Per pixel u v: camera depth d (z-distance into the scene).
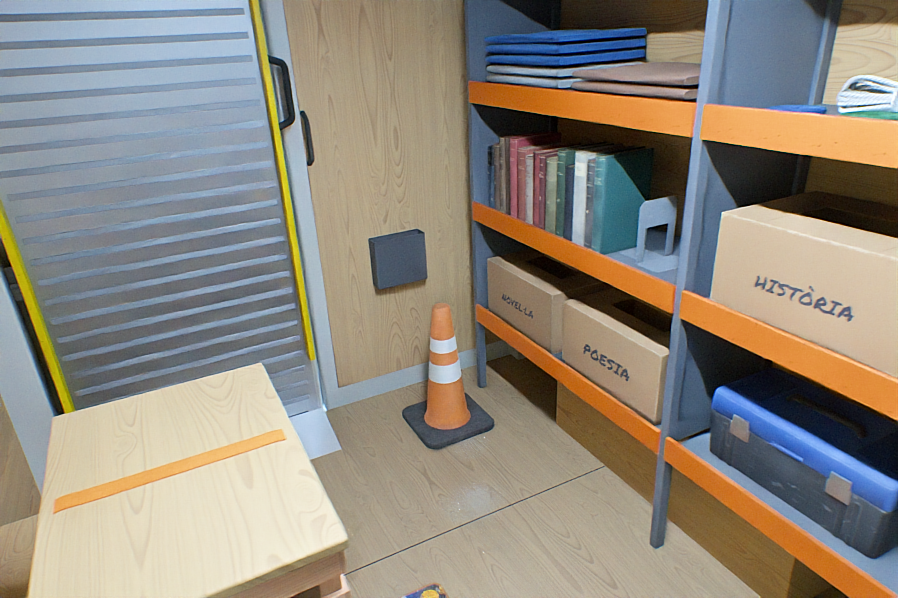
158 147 1.764
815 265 1.121
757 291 1.241
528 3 1.996
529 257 2.213
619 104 1.408
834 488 1.228
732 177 1.329
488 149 2.077
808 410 1.356
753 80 1.258
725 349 1.528
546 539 1.726
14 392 1.805
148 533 0.804
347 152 2.091
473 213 2.153
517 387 2.444
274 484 0.876
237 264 1.973
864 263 1.045
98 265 1.799
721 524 1.589
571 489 1.902
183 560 0.759
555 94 1.604
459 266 2.451
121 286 1.843
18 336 1.760
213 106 1.788
